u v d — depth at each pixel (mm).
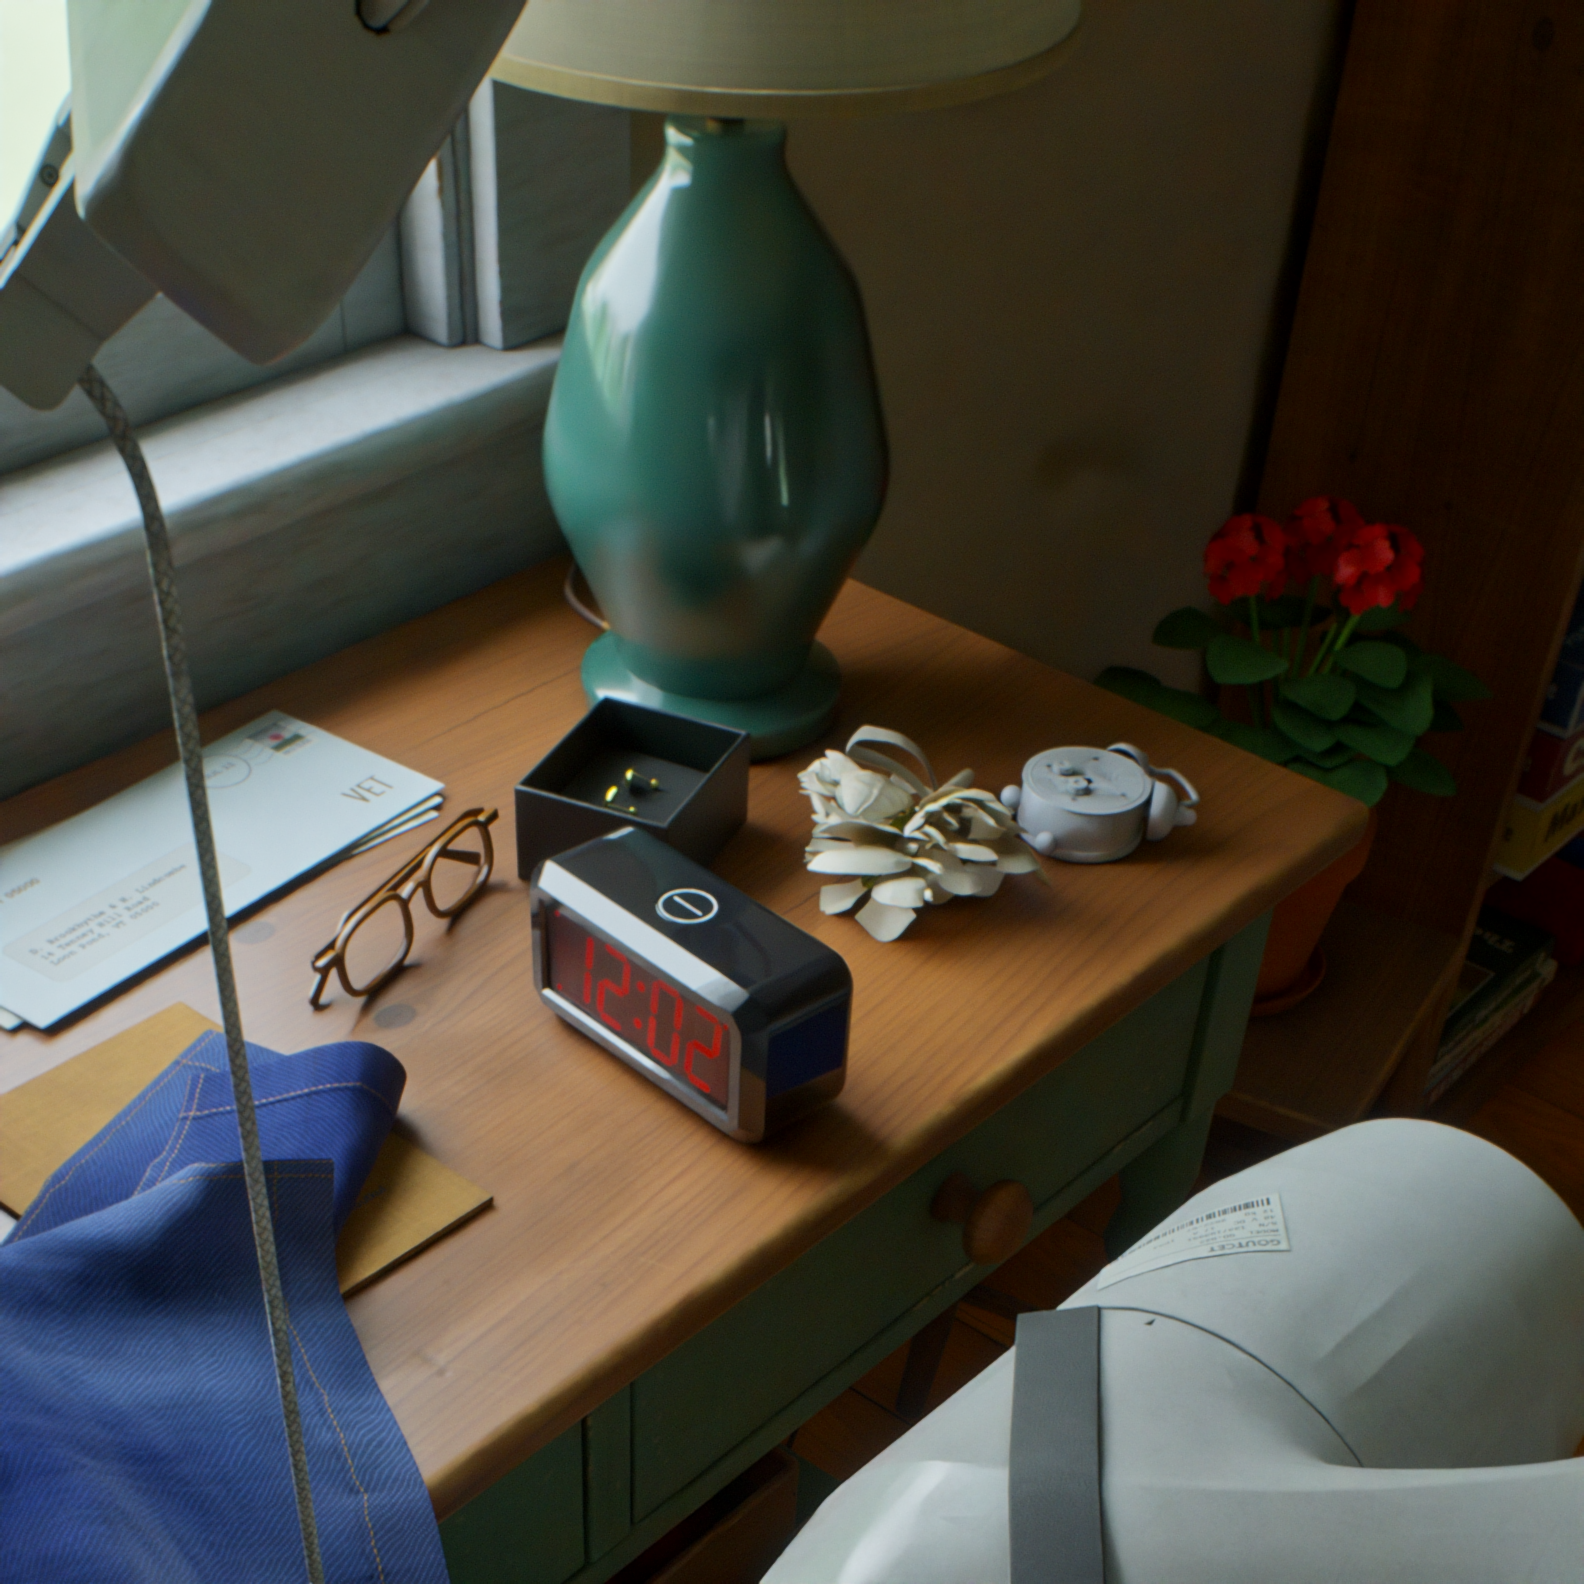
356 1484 755
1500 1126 2264
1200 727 1492
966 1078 931
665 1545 1501
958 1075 932
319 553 1117
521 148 1087
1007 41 842
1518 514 1668
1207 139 1542
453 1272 835
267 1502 740
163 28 327
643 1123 899
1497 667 1742
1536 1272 499
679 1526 1515
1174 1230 503
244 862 997
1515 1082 2314
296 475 1051
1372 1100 1626
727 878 1020
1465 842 1840
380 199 331
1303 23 1560
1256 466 1820
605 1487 913
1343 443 1724
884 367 1403
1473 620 1734
